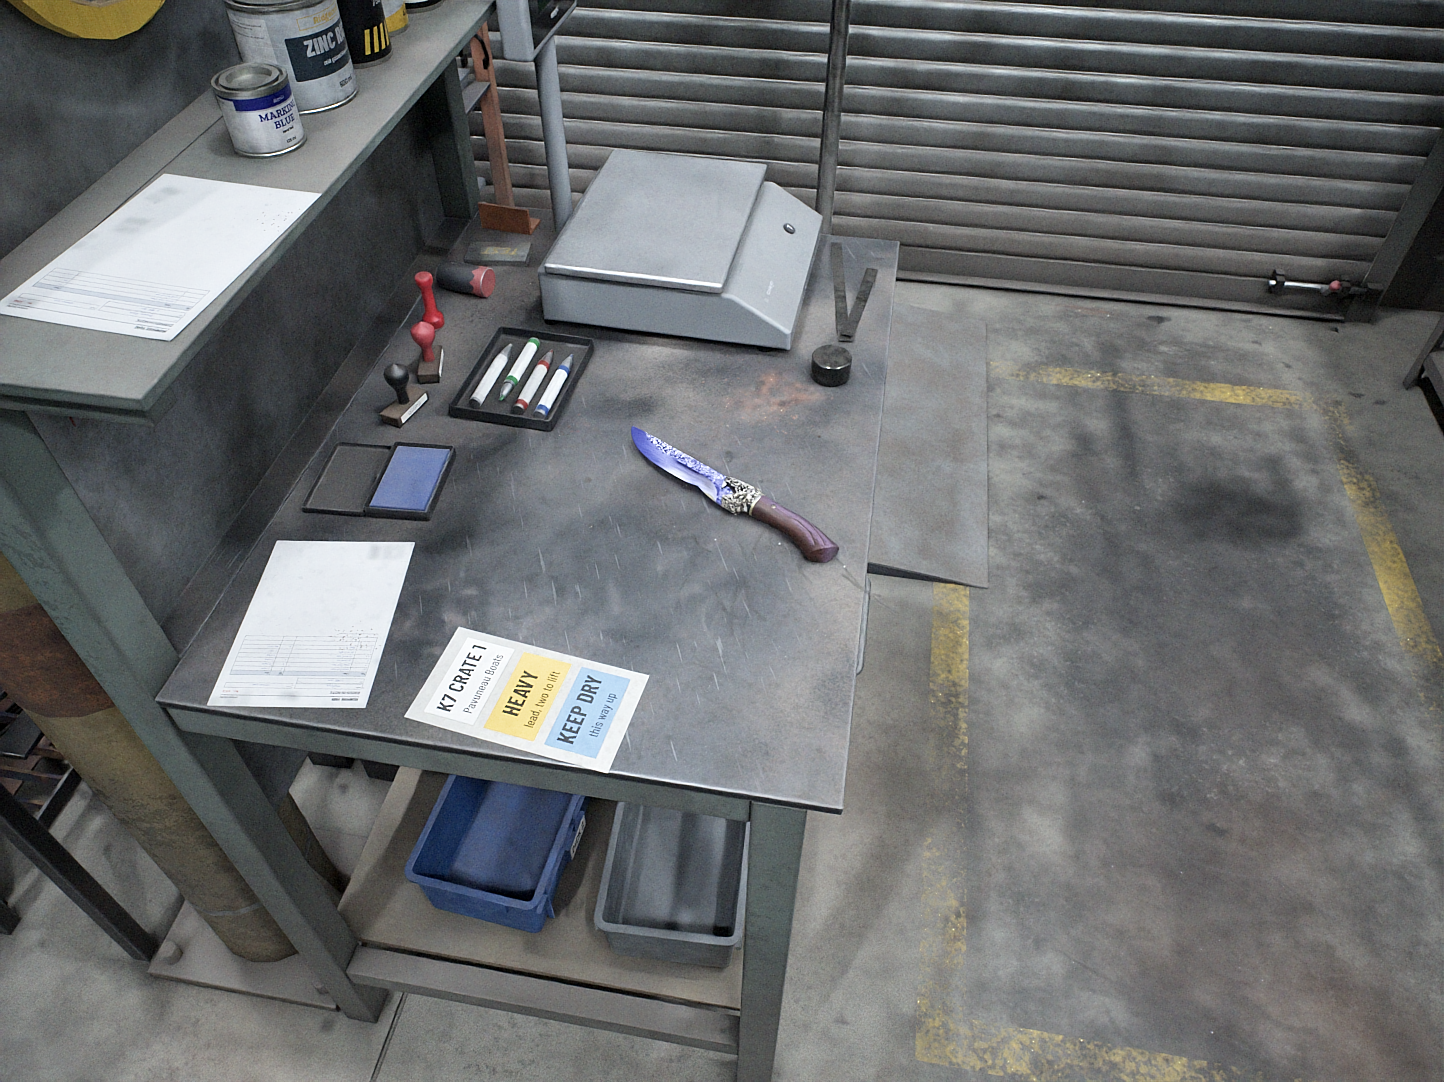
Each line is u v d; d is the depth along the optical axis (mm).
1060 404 2637
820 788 895
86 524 847
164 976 1633
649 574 1066
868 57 2641
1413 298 2902
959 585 2215
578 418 1240
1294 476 2449
